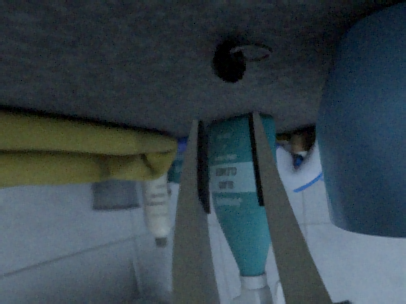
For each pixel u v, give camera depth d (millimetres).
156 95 199
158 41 117
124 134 265
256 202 315
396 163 104
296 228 90
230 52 126
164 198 568
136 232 572
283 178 492
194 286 71
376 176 108
